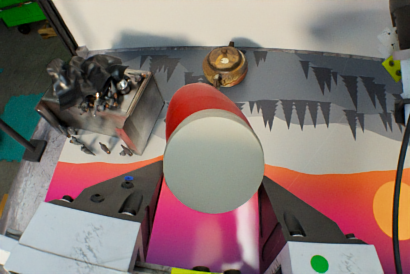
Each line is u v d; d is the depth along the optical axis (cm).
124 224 9.1
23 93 193.5
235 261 44.6
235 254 45.2
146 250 11.7
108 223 9.0
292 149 54.4
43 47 222.9
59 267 7.2
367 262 9.0
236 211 49.2
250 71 66.3
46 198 54.1
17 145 165.3
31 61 214.6
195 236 47.6
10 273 6.9
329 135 55.1
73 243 8.1
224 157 12.8
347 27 59.3
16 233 9.2
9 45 238.0
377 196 47.0
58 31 68.5
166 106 63.3
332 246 9.5
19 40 239.0
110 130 57.2
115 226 9.0
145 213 10.2
